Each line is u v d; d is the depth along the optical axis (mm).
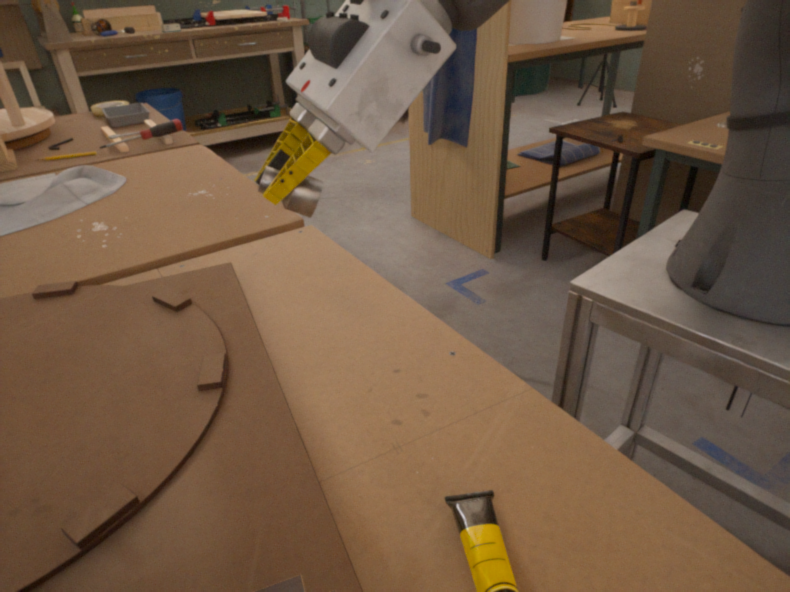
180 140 1374
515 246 2379
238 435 457
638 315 733
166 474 417
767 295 679
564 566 373
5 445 450
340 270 750
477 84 2009
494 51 1885
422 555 384
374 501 424
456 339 602
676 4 1968
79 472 422
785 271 665
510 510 412
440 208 2473
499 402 513
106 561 363
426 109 2291
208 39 3271
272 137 4099
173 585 347
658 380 1596
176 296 632
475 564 358
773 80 626
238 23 3418
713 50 1914
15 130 1325
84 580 352
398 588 364
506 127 2045
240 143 3990
